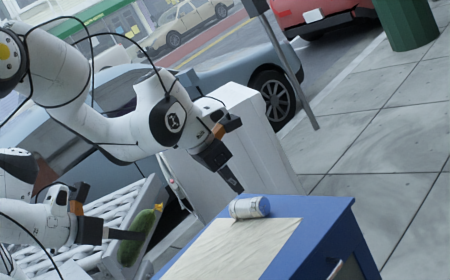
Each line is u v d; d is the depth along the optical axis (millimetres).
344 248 1009
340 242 1001
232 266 1007
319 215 1022
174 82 943
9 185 882
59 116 799
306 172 3479
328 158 3503
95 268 1988
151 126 873
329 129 3965
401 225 2388
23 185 900
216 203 2729
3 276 496
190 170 2646
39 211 866
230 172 1071
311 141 3929
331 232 984
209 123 1004
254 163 2734
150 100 904
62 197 903
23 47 633
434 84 3703
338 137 3739
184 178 2647
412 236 2265
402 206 2529
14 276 1117
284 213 1104
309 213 1050
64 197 906
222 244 1112
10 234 817
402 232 2335
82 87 745
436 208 2353
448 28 4740
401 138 3209
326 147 3686
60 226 877
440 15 5288
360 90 4410
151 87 920
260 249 1015
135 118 897
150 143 888
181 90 966
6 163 876
